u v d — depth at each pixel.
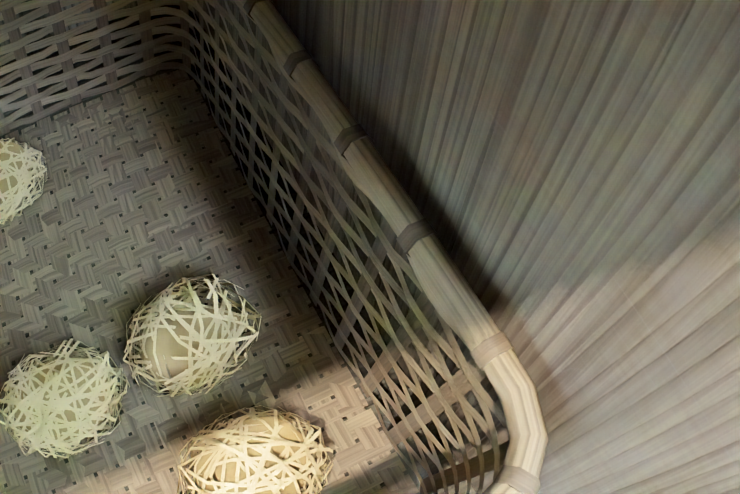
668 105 0.112
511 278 0.194
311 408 0.312
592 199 0.145
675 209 0.121
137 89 0.409
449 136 0.195
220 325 0.292
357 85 0.242
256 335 0.299
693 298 0.124
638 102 0.119
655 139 0.119
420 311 0.224
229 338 0.292
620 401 0.163
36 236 0.343
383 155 0.246
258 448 0.254
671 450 0.148
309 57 0.241
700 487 0.140
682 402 0.138
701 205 0.114
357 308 0.283
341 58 0.246
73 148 0.378
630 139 0.126
